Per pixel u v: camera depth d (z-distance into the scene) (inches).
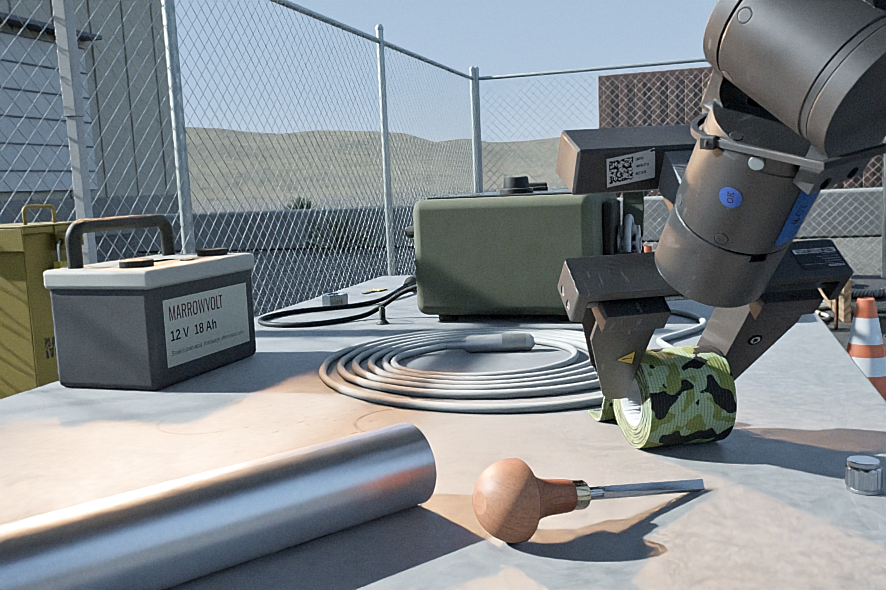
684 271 16.58
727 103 15.09
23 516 17.07
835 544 14.22
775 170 14.31
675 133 18.48
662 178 18.13
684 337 32.38
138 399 26.31
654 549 14.26
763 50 13.32
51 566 12.02
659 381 18.59
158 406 25.33
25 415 25.02
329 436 21.47
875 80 12.55
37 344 67.59
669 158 17.80
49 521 12.47
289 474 14.47
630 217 39.90
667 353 19.23
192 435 22.13
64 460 20.55
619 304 17.17
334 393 25.93
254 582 13.70
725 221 15.32
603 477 17.73
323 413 23.69
